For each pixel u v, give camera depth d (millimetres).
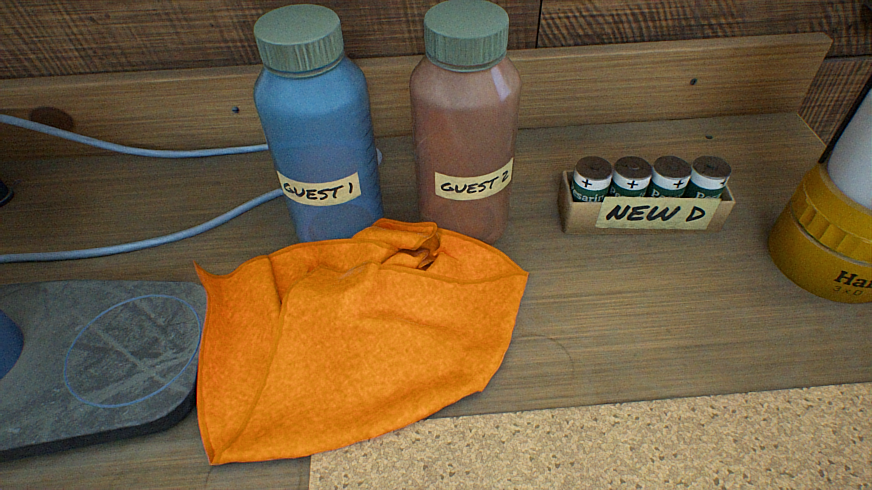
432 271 478
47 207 573
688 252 517
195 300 457
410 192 578
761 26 602
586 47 593
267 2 541
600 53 585
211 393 417
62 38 550
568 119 642
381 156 610
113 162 620
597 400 420
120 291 465
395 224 513
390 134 637
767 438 395
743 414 407
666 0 572
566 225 527
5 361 412
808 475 377
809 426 400
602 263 510
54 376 412
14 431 384
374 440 399
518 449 393
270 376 432
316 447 388
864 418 403
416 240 484
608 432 400
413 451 393
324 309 441
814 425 400
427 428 404
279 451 385
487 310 471
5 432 384
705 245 522
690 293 485
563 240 529
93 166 616
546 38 592
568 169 598
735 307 474
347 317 436
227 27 556
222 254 525
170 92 576
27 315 450
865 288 457
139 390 403
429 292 473
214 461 380
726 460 385
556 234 535
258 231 545
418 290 469
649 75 607
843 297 469
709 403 413
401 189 582
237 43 569
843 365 436
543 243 527
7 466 394
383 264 469
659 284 492
